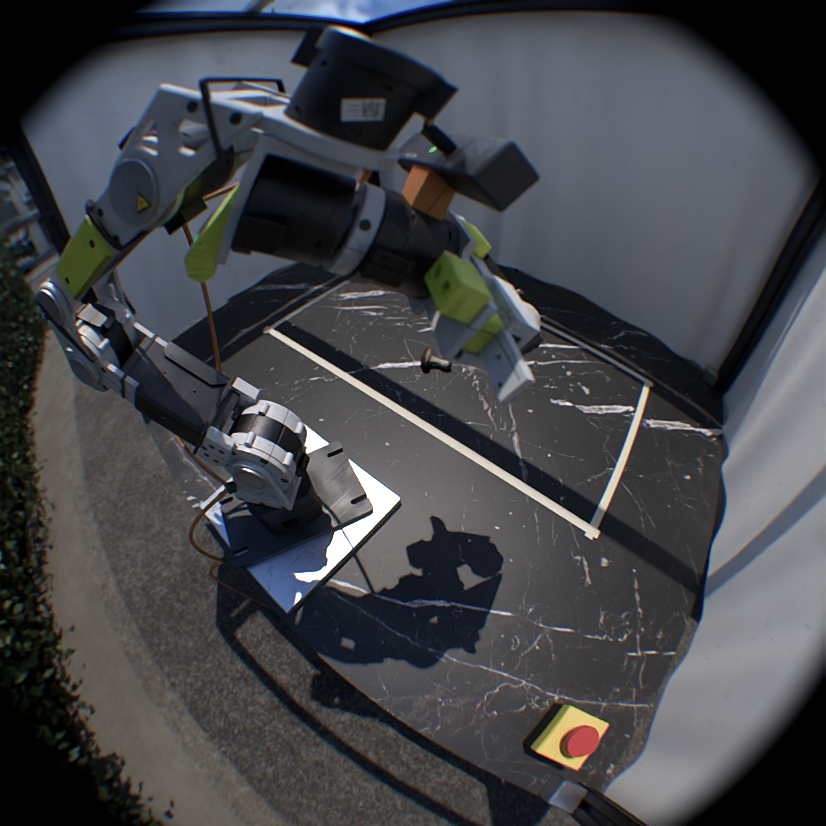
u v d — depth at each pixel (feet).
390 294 2.732
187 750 1.958
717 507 2.911
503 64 1.535
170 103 0.242
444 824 1.618
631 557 1.344
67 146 0.912
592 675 1.017
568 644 1.133
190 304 2.570
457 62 1.697
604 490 1.589
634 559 1.334
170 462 1.756
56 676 2.050
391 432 1.863
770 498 0.905
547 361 2.197
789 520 0.714
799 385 0.895
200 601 3.247
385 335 2.384
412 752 2.252
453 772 2.061
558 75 1.373
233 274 2.779
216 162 0.442
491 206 0.447
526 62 1.433
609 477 1.634
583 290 2.742
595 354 2.253
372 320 2.504
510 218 2.689
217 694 2.523
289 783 1.906
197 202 0.473
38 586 2.829
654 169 1.487
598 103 1.400
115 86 0.887
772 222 1.032
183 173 0.343
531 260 2.864
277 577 1.333
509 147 0.358
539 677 1.056
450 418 1.912
